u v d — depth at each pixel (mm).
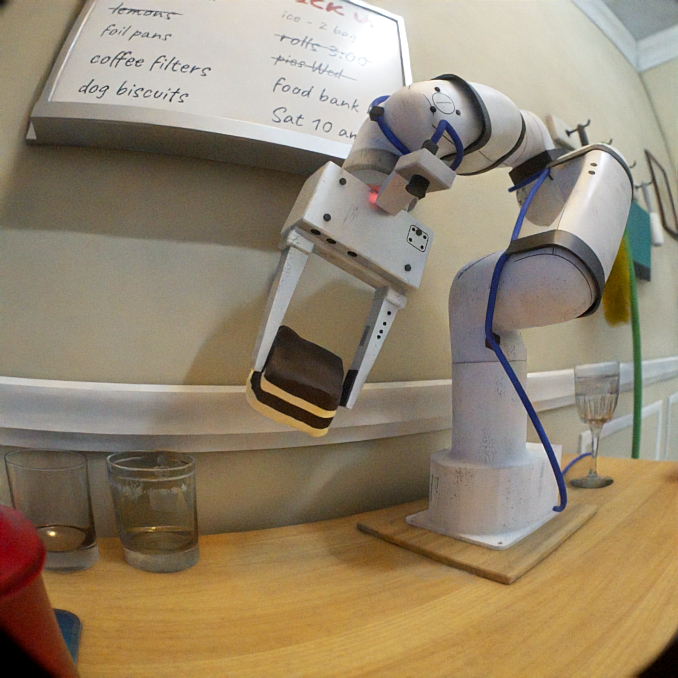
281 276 316
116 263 384
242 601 249
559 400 710
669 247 1288
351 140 531
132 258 393
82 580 228
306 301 487
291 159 456
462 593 257
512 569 270
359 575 302
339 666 175
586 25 1314
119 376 375
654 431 1028
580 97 1007
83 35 354
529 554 291
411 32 647
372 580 292
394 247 353
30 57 326
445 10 721
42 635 82
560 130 835
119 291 384
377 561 329
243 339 445
